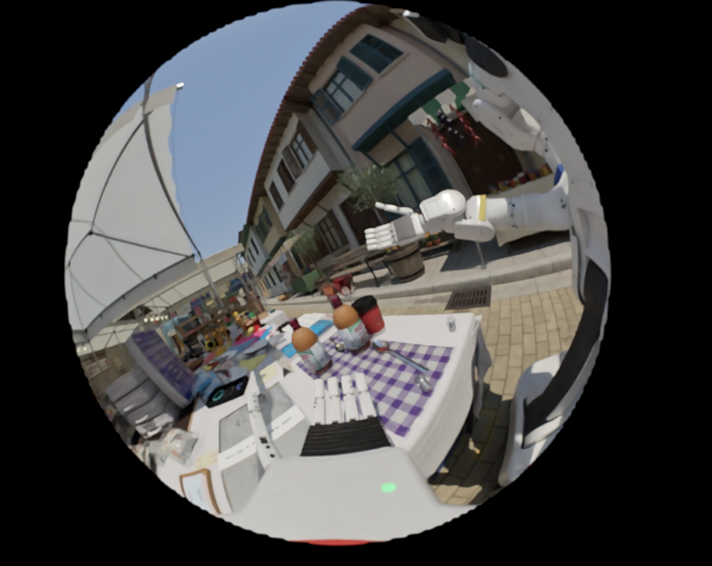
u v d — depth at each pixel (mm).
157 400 303
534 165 1219
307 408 318
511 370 557
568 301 461
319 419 150
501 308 1033
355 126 2925
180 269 1863
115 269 917
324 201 5586
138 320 3126
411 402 227
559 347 353
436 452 189
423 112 1221
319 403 180
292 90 2903
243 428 278
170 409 332
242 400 425
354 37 1279
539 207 168
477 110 190
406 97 1877
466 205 349
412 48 1014
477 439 364
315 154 4137
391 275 3425
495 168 1916
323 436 108
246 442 227
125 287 1192
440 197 356
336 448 89
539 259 944
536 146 122
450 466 315
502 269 1303
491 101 132
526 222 207
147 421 206
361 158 3820
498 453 210
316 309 4289
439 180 2766
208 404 405
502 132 183
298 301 6116
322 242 6696
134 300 1320
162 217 1010
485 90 114
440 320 401
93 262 520
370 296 520
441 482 254
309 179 4809
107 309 922
